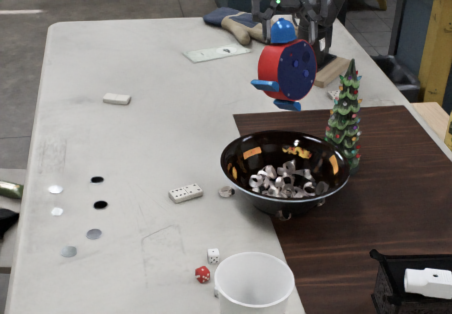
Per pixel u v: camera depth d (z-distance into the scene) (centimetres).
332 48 158.9
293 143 109.6
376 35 367.4
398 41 250.6
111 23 168.7
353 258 94.1
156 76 143.1
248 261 78.3
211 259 91.9
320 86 140.4
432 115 192.4
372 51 348.1
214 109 131.1
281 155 110.0
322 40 142.4
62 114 127.6
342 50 158.0
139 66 147.2
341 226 100.3
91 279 89.2
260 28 161.7
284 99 118.8
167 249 94.8
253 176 104.9
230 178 98.0
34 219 99.8
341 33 167.3
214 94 136.6
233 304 71.6
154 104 132.2
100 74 143.2
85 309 84.5
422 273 77.8
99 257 93.0
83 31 163.6
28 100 291.1
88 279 89.2
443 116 192.1
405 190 108.9
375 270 92.1
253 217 101.8
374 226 100.5
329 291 88.3
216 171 112.3
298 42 117.1
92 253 93.7
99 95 134.8
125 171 111.5
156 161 114.4
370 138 122.9
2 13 380.2
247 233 98.4
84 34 162.0
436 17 219.4
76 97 133.8
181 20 171.9
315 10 138.0
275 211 99.3
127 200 104.6
